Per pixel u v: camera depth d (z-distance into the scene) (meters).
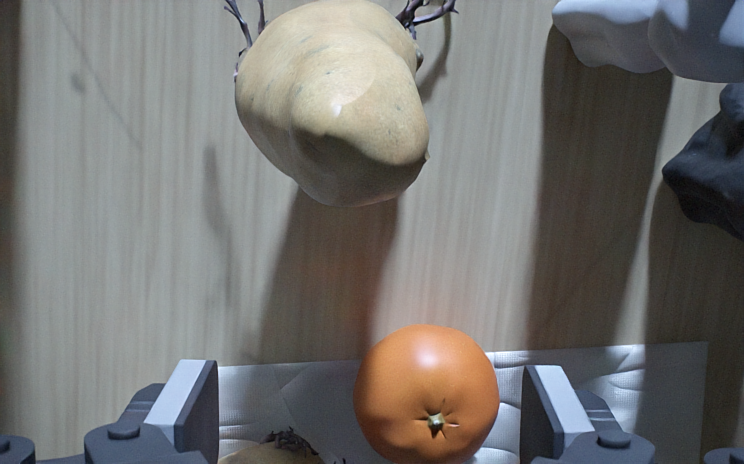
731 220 0.338
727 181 0.336
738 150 0.346
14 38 0.351
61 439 0.394
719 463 0.154
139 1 0.351
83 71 0.356
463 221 0.381
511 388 0.401
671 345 0.400
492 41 0.363
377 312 0.389
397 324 0.391
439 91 0.367
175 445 0.170
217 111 0.363
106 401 0.391
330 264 0.382
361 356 0.393
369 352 0.375
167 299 0.381
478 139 0.373
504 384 0.400
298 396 0.395
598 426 0.181
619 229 0.386
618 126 0.375
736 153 0.346
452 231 0.382
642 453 0.157
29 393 0.388
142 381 0.390
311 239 0.379
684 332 0.400
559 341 0.397
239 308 0.384
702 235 0.389
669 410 0.408
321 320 0.388
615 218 0.385
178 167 0.368
